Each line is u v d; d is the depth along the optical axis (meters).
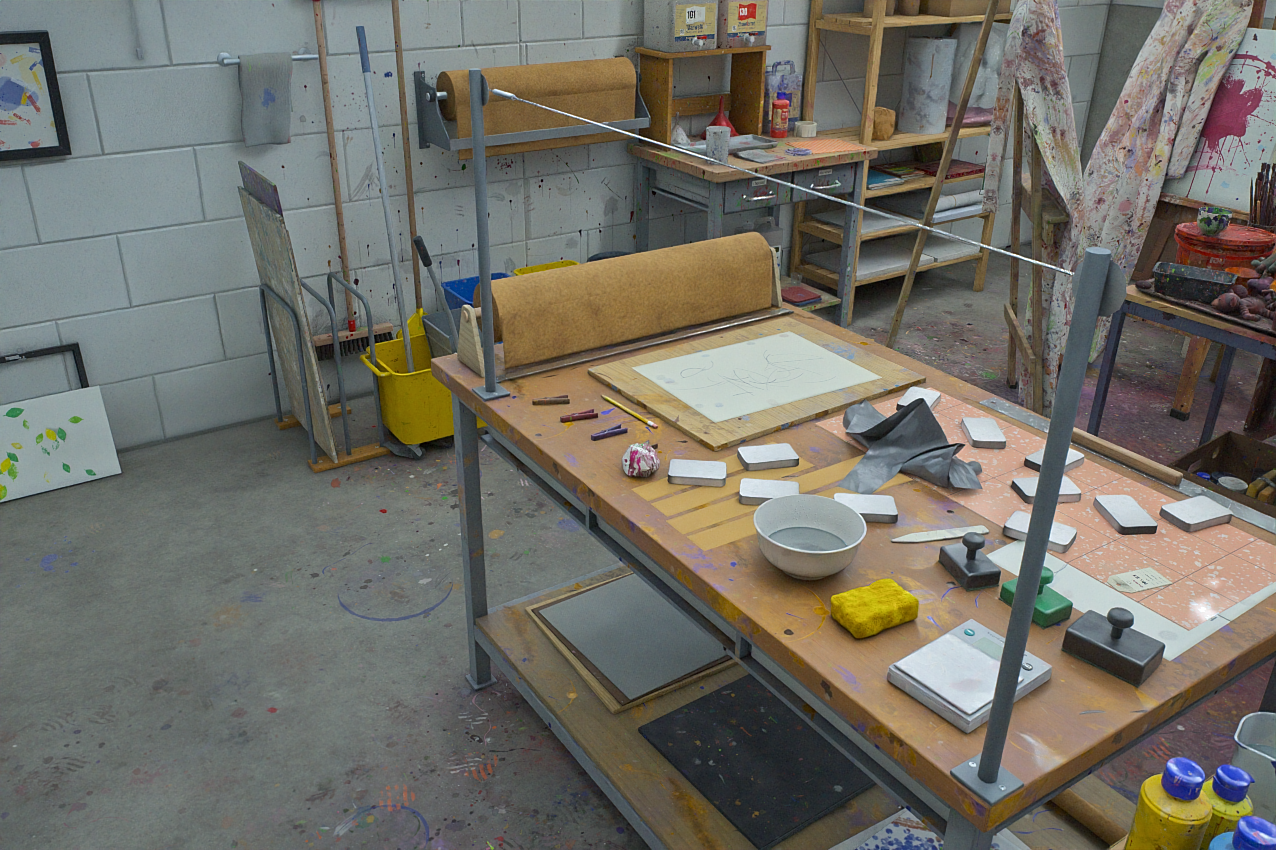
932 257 5.098
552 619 2.522
